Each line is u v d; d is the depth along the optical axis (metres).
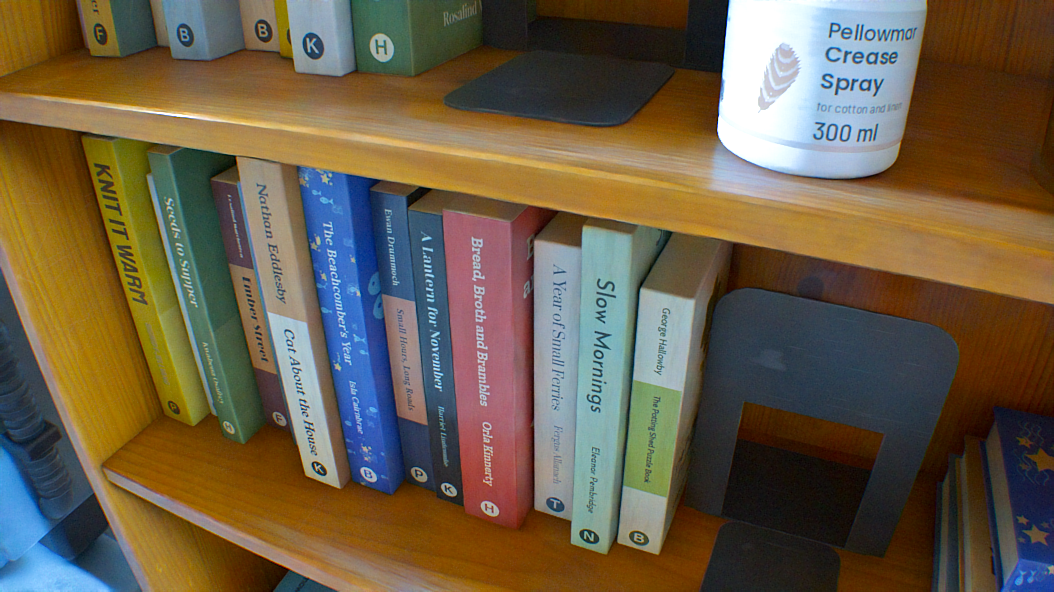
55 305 0.436
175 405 0.523
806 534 0.438
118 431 0.502
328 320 0.416
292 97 0.303
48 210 0.419
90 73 0.358
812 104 0.213
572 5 0.434
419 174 0.257
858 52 0.202
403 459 0.473
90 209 0.448
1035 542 0.327
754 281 0.471
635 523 0.424
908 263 0.202
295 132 0.271
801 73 0.210
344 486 0.480
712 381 0.409
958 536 0.395
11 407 0.549
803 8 0.201
